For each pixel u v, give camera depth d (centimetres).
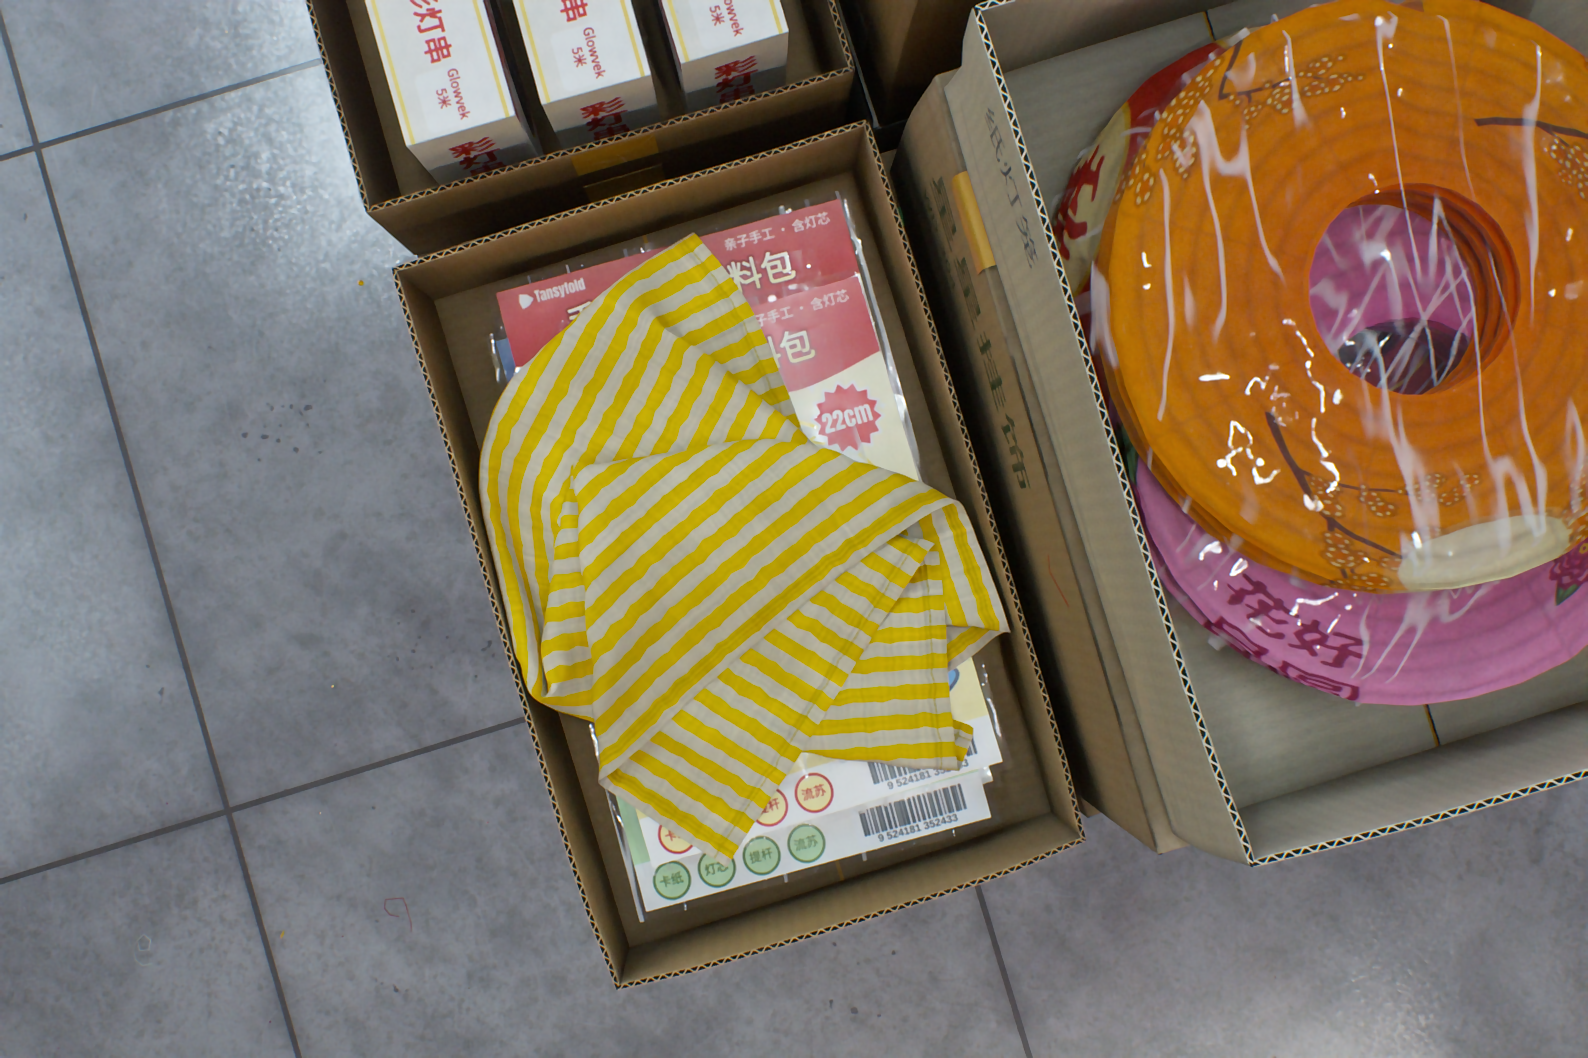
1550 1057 143.0
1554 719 78.5
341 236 146.0
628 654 93.0
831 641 94.4
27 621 144.5
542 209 101.4
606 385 95.3
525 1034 143.0
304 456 145.1
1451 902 143.6
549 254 100.5
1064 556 82.2
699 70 89.9
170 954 143.3
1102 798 91.5
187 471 145.1
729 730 93.8
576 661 92.6
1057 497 81.3
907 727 93.8
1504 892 143.6
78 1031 143.0
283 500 145.0
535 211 101.4
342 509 144.9
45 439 145.2
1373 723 80.3
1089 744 90.2
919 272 103.9
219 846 143.7
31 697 144.2
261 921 143.4
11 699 144.2
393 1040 143.0
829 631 94.3
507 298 97.3
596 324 95.0
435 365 95.8
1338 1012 143.2
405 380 145.4
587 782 102.0
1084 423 72.4
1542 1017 143.2
